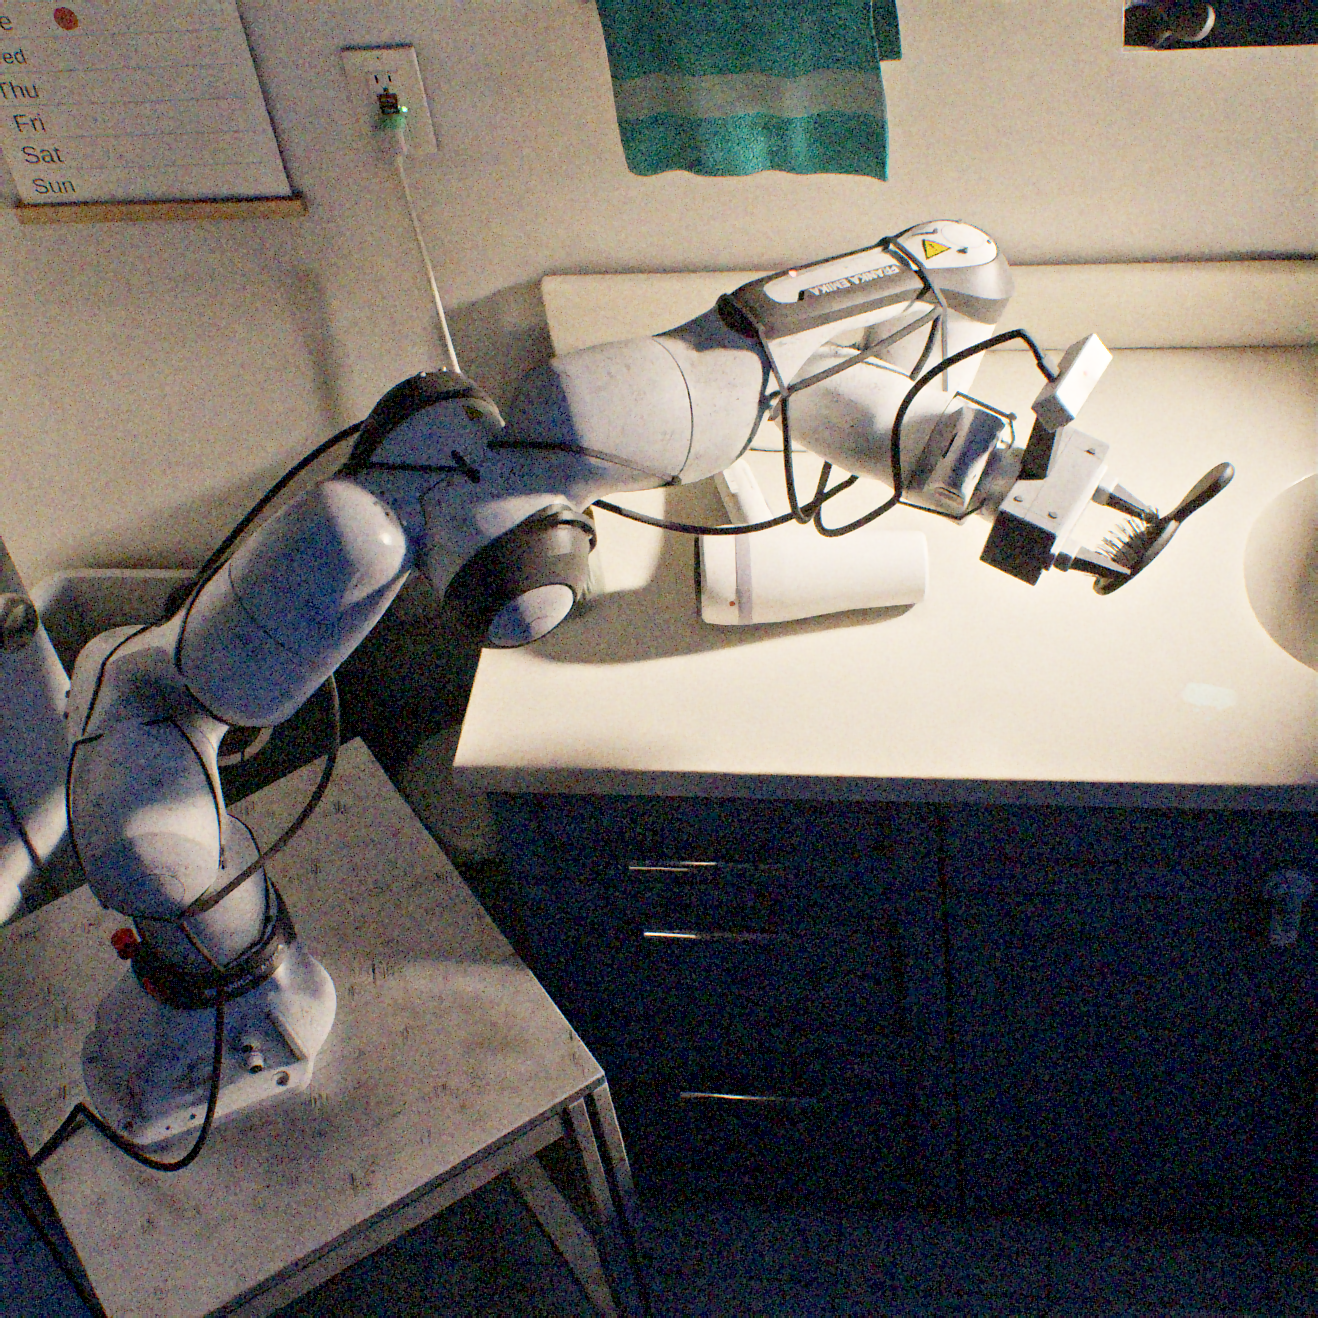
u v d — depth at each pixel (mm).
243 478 2503
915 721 1898
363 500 1595
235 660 1620
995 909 2017
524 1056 1915
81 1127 1927
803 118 1950
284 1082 1930
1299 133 1998
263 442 2458
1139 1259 2455
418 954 2001
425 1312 2527
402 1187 1846
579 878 2076
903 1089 2270
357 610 1606
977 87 2010
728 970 2159
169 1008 1870
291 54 2085
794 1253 2515
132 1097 1894
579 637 2016
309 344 2344
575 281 2214
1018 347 2190
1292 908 1901
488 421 1655
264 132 2146
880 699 1920
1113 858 1953
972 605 1978
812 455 2135
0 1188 2311
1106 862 1956
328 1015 1960
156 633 1687
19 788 2148
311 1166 1870
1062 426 1628
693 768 1897
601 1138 1964
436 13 2031
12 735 2117
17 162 2214
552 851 2046
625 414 1607
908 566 1944
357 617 1611
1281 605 2083
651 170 2013
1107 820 1917
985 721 1888
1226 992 2074
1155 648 1917
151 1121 1910
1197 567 1973
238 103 2125
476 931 2010
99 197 2232
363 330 2320
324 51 2077
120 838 1632
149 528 2584
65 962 2049
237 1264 1819
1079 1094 2232
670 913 2055
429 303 2281
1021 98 2012
